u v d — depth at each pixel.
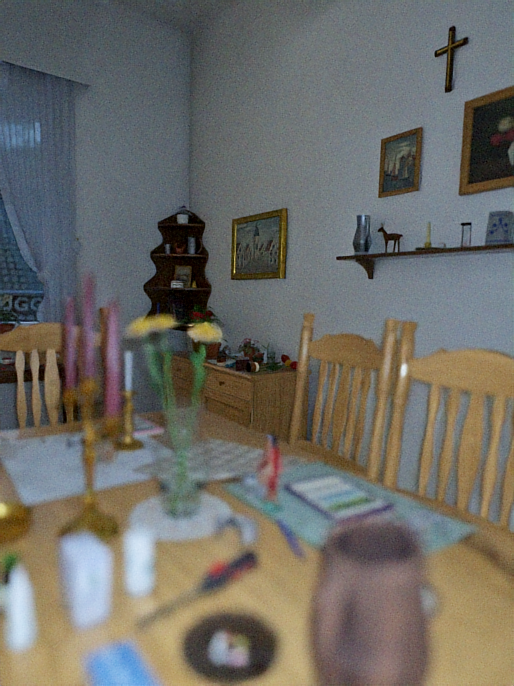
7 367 3.240
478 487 2.122
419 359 1.337
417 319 2.348
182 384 3.426
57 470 1.142
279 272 3.159
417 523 0.903
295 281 3.088
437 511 0.967
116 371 0.718
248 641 0.593
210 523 0.895
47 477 1.097
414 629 0.459
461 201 2.138
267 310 3.345
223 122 3.719
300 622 0.630
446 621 0.639
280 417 2.871
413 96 2.319
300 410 1.825
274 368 2.863
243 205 3.538
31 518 0.855
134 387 4.098
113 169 3.814
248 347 3.280
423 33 2.262
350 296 2.703
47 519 0.896
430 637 0.480
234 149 3.608
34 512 0.923
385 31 2.440
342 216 2.731
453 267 2.181
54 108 3.467
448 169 2.183
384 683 0.447
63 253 3.632
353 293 2.684
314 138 2.895
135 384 4.101
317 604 0.439
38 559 0.762
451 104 2.159
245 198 3.514
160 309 4.151
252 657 0.567
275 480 0.950
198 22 3.907
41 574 0.722
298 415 1.823
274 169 3.222
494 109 1.972
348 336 1.659
